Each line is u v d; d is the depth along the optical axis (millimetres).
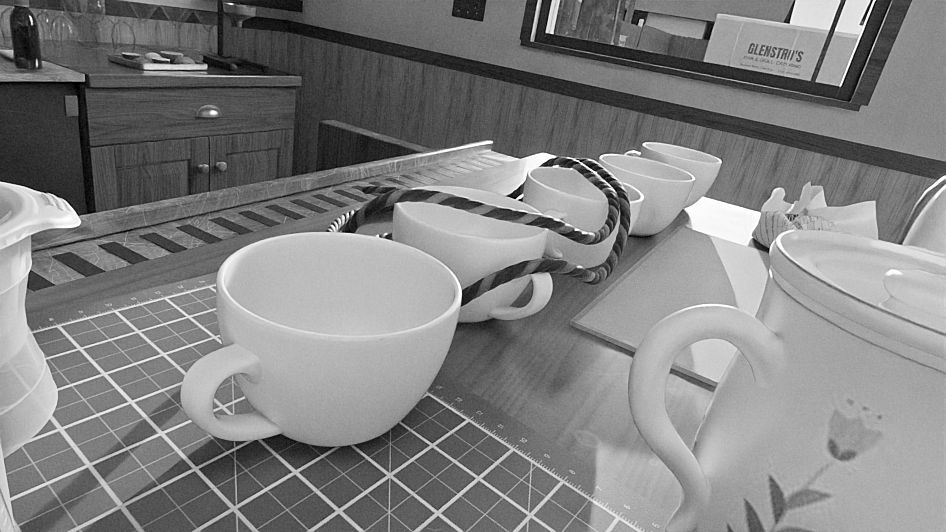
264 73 2198
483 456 243
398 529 202
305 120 3117
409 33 2663
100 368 254
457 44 2558
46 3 2052
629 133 2291
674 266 501
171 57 1992
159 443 220
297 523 197
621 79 2253
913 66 1808
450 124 2682
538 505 223
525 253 318
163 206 455
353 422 209
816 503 158
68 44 2046
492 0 2427
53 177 1668
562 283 434
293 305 268
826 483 156
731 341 165
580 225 424
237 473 213
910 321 137
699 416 302
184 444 221
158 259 361
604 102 2301
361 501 211
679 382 330
